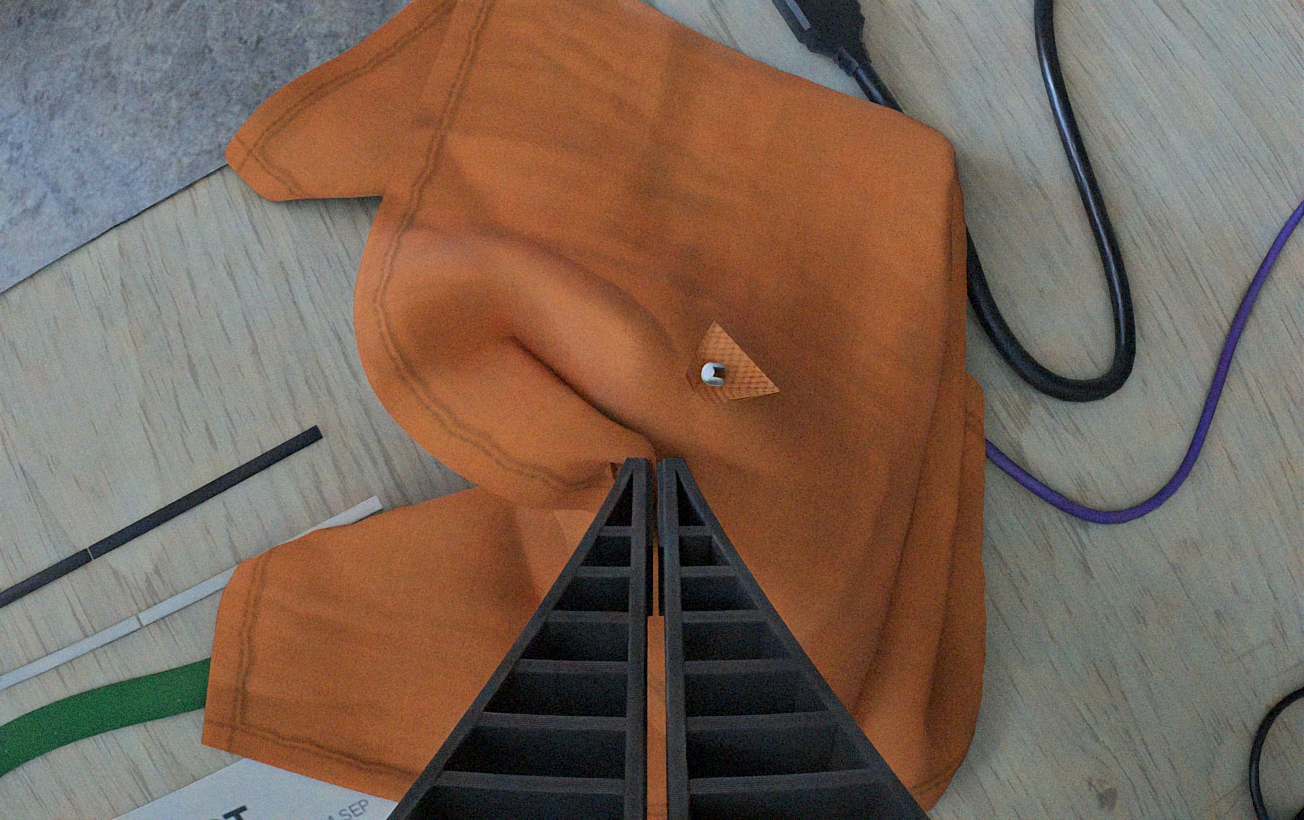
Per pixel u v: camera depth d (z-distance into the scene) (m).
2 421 0.234
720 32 0.300
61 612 0.218
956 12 0.313
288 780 0.212
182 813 0.203
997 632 0.246
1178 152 0.305
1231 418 0.274
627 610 0.164
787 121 0.270
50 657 0.212
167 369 0.247
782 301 0.248
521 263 0.217
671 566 0.165
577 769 0.129
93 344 0.246
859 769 0.117
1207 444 0.270
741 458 0.210
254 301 0.257
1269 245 0.297
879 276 0.256
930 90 0.301
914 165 0.261
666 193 0.259
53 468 0.232
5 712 0.204
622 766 0.129
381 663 0.224
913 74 0.303
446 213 0.245
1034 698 0.239
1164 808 0.228
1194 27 0.325
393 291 0.217
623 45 0.278
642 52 0.278
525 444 0.203
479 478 0.205
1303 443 0.273
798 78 0.281
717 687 0.139
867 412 0.234
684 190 0.260
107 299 0.251
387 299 0.217
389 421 0.250
